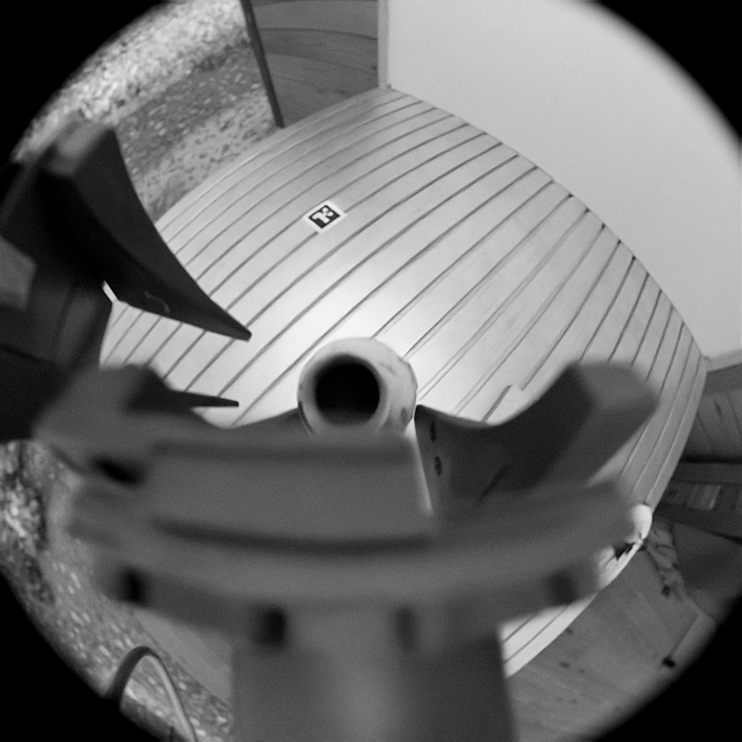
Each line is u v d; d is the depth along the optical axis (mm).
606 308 443
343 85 930
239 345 425
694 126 151
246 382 413
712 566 383
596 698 727
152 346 425
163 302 98
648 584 946
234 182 501
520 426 54
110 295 450
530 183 503
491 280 448
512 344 439
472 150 521
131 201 55
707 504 561
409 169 502
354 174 497
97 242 53
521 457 53
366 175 507
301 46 787
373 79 809
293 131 537
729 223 208
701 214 257
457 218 474
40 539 855
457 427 88
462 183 494
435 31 342
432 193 486
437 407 407
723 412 555
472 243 463
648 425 397
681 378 421
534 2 160
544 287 448
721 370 501
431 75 475
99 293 81
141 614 913
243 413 408
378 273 449
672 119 179
